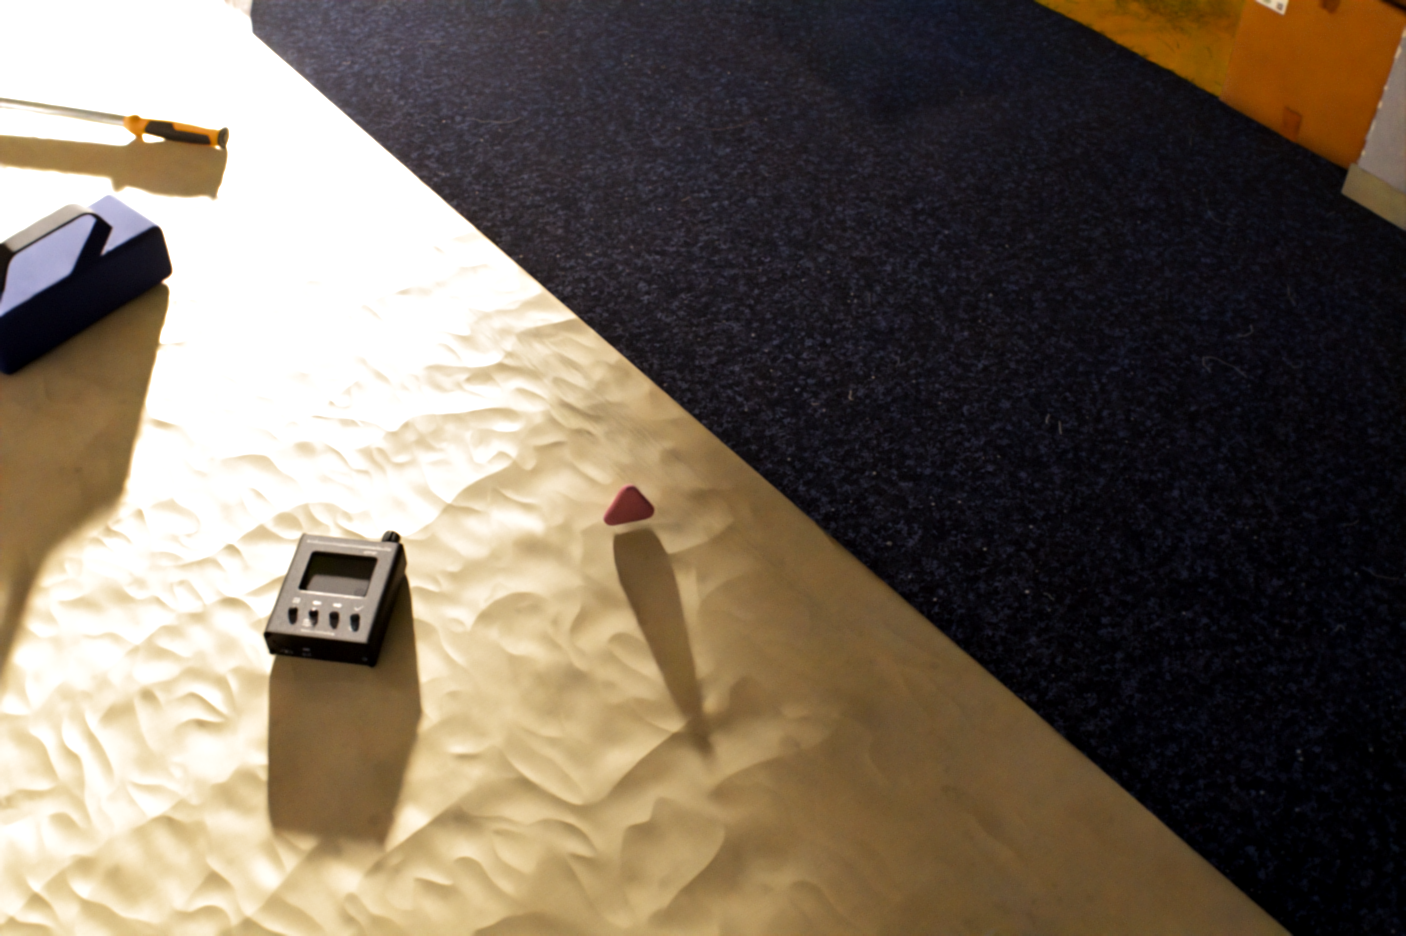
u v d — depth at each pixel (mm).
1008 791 922
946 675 991
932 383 2465
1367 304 2688
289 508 1085
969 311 2615
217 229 1350
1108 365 2518
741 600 1035
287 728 938
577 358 1225
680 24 3397
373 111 3069
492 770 922
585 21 3395
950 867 880
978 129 3088
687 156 2963
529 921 843
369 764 921
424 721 948
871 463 2317
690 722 956
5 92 1547
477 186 2861
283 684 965
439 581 1038
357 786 908
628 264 2684
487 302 1277
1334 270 2766
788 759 936
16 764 902
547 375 1207
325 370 1204
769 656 999
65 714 935
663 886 865
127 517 1072
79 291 1202
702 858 880
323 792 903
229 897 843
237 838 874
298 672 973
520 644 999
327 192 1399
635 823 897
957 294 2651
